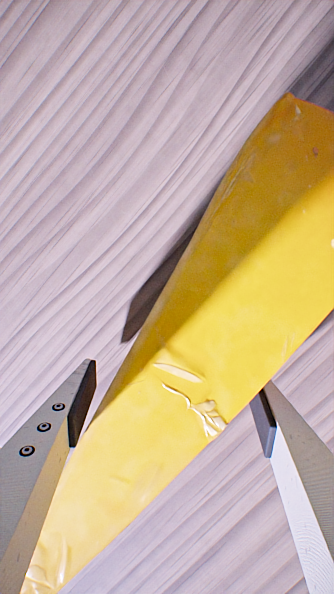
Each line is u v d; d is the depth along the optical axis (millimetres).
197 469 152
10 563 70
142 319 146
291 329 105
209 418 109
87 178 142
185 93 136
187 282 106
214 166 138
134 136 139
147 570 158
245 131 136
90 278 146
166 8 133
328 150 99
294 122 99
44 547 119
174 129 137
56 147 141
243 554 154
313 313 104
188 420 110
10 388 154
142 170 140
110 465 114
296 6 130
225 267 105
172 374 109
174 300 107
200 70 134
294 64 132
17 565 74
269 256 103
